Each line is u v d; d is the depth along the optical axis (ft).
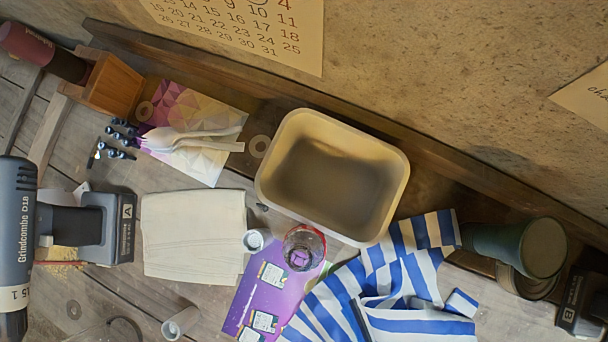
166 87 1.422
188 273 1.313
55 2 1.178
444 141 1.144
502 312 1.291
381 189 1.327
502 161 1.055
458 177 1.281
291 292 1.311
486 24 0.487
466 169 1.139
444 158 1.143
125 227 1.253
